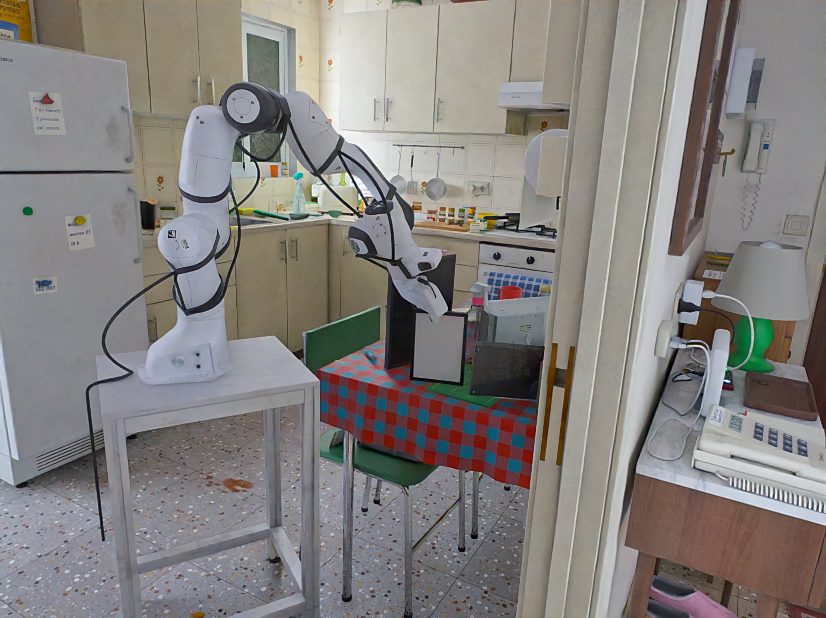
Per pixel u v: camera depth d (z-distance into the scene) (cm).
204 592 177.3
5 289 200.3
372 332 197.0
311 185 419.1
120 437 122.7
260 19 368.7
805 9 224.6
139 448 258.9
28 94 196.6
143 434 271.4
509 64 320.0
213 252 134.3
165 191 323.6
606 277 75.7
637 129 71.3
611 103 71.1
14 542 195.5
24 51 193.5
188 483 233.8
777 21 229.5
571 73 82.1
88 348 230.4
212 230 134.8
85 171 227.7
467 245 325.9
